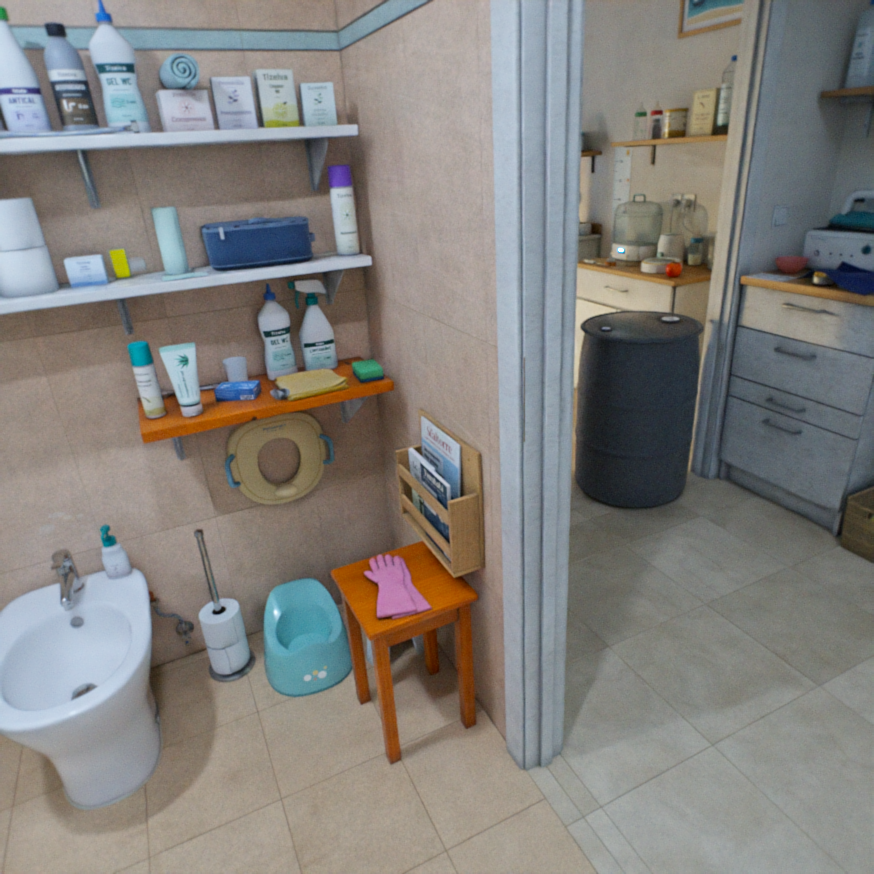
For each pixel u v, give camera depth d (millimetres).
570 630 1990
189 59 1310
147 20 1388
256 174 1591
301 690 1803
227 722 1739
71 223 1458
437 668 1852
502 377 1175
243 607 2014
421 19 1170
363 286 1815
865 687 1721
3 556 1647
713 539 2395
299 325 1774
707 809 1434
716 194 3013
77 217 1459
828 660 1816
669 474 2551
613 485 2588
